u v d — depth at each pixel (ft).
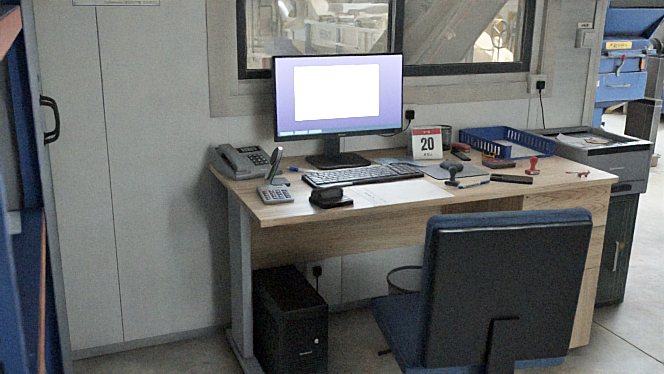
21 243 4.001
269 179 7.415
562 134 10.094
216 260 8.818
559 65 10.142
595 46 10.279
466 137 9.457
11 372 1.946
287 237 8.530
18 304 1.976
